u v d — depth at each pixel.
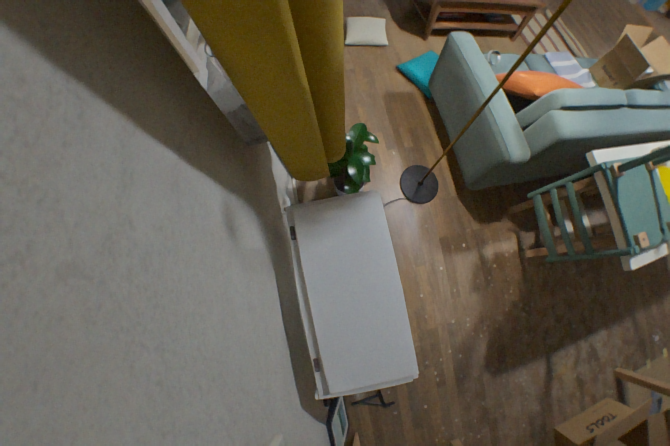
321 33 0.299
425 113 1.604
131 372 0.172
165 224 0.274
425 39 1.745
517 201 1.464
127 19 0.213
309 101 0.390
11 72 0.100
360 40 1.685
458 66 1.071
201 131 0.403
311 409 0.764
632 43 0.870
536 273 1.364
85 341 0.139
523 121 0.927
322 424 0.861
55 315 0.121
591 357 1.227
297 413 0.607
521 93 0.929
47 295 0.119
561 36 1.812
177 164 0.318
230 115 0.692
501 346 1.281
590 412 1.113
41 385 0.099
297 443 0.533
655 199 0.660
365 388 0.609
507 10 1.460
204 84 0.686
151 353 0.203
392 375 0.600
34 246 0.115
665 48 0.893
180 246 0.300
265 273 0.653
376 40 1.678
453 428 1.187
